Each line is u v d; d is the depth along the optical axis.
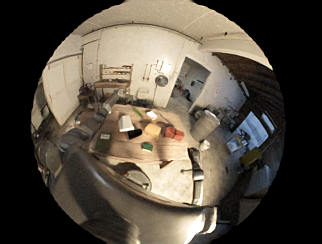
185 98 4.708
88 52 0.743
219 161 1.731
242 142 1.519
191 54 1.394
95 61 1.142
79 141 0.122
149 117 0.909
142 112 0.980
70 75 0.712
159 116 1.020
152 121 0.911
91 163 0.073
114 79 1.778
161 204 0.066
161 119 0.986
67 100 0.989
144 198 0.070
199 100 2.719
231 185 1.050
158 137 0.768
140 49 1.277
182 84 6.039
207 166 1.538
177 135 0.744
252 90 1.184
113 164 1.084
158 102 2.733
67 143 0.078
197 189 0.276
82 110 1.607
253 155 1.163
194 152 0.467
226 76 1.720
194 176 0.322
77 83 1.219
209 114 1.823
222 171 1.462
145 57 1.495
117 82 1.606
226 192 0.897
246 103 2.384
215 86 2.170
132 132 0.620
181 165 1.448
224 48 0.430
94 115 0.332
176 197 0.917
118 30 0.569
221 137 2.767
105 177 0.070
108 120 0.724
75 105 1.460
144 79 2.032
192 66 4.417
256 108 1.568
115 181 0.076
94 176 0.061
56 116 0.600
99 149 0.472
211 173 1.392
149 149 0.617
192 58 1.489
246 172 1.064
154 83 2.168
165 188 1.031
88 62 1.037
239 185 0.727
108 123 0.697
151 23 0.559
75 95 1.334
